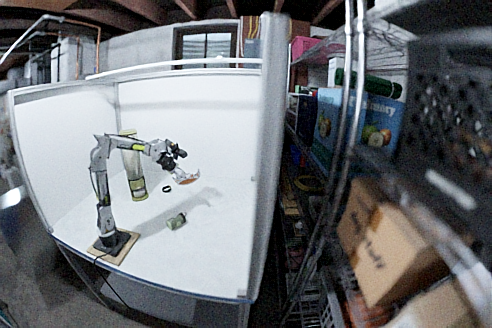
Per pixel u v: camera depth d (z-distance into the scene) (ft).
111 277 3.301
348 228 1.552
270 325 3.329
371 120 1.855
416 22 0.754
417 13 0.630
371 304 0.902
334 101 1.950
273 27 0.801
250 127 3.894
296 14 4.949
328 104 2.127
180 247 2.301
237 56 5.302
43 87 1.618
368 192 1.308
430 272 0.788
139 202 3.155
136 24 5.071
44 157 1.898
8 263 1.999
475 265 0.233
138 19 5.038
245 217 3.043
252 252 1.336
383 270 0.915
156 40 5.090
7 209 1.898
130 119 3.982
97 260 1.751
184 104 3.793
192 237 2.513
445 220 0.821
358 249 1.299
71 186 2.575
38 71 3.496
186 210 3.105
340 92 1.779
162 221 2.758
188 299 3.287
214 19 4.839
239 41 5.053
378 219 1.109
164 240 2.378
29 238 2.503
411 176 0.841
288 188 4.703
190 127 3.976
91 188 3.171
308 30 4.780
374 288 0.946
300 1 4.253
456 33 0.344
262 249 1.319
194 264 2.061
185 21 4.903
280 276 4.810
